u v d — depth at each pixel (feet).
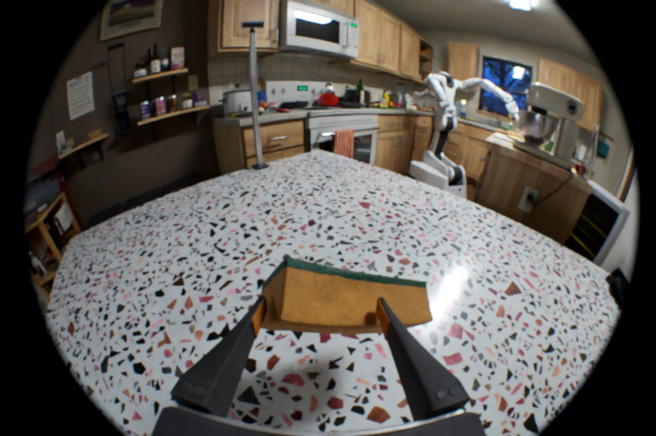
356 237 1.558
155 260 1.204
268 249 1.417
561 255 1.200
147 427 0.286
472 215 1.848
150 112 2.968
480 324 0.852
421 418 0.166
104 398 0.273
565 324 0.639
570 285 0.884
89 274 0.902
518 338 0.706
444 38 7.602
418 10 5.749
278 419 0.515
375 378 0.689
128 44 2.005
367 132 5.476
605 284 0.705
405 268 1.275
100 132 2.228
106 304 0.760
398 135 6.937
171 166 4.101
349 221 1.742
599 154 3.729
